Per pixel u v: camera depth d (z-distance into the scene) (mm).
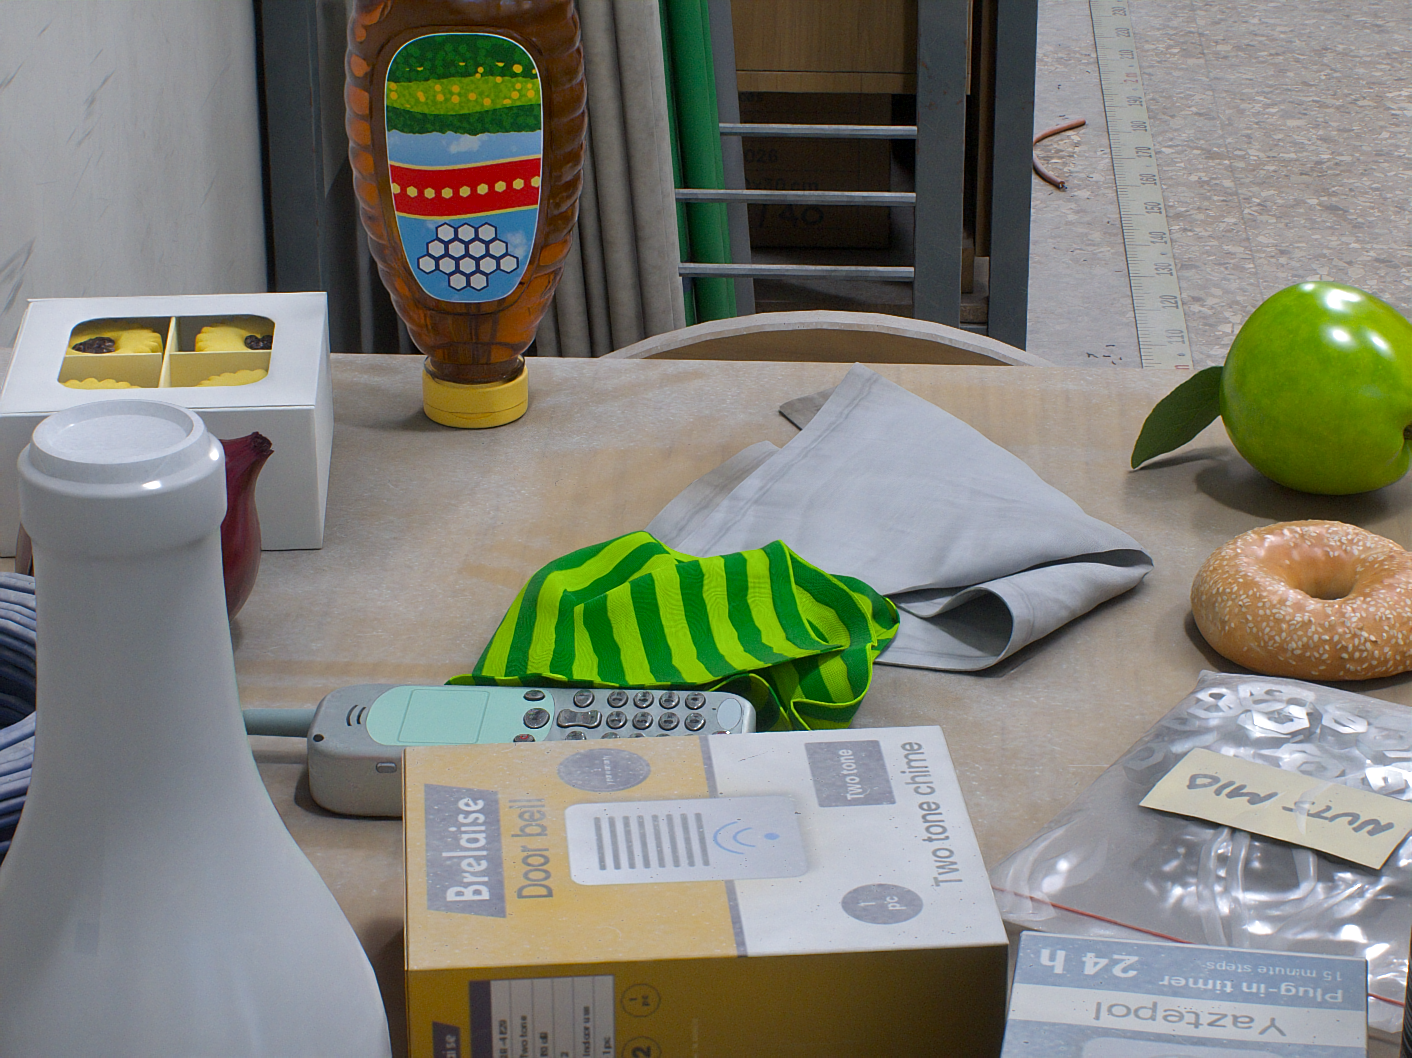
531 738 1059
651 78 2359
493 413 1340
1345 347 1241
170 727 602
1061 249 3856
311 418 1222
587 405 1364
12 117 1645
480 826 946
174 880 607
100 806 605
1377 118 4283
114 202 1862
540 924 899
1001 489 1244
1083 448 1324
